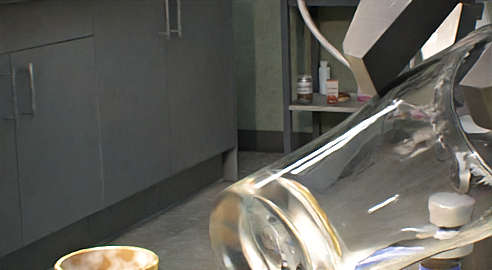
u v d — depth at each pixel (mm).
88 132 3816
